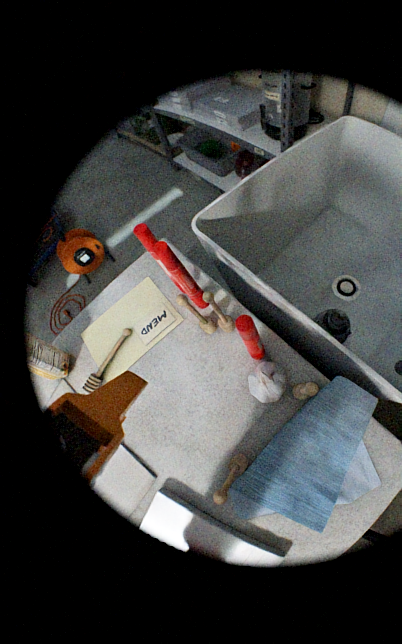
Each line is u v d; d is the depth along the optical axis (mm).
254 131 979
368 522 235
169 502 235
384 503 243
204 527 225
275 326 538
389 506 321
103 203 1593
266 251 662
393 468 258
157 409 289
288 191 551
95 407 114
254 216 514
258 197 481
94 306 343
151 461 265
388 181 586
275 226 612
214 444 273
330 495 237
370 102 842
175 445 273
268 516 243
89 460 89
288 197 569
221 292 347
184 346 318
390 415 574
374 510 241
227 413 287
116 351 316
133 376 150
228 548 216
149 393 296
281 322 447
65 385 296
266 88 735
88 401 113
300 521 220
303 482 242
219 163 1359
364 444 270
